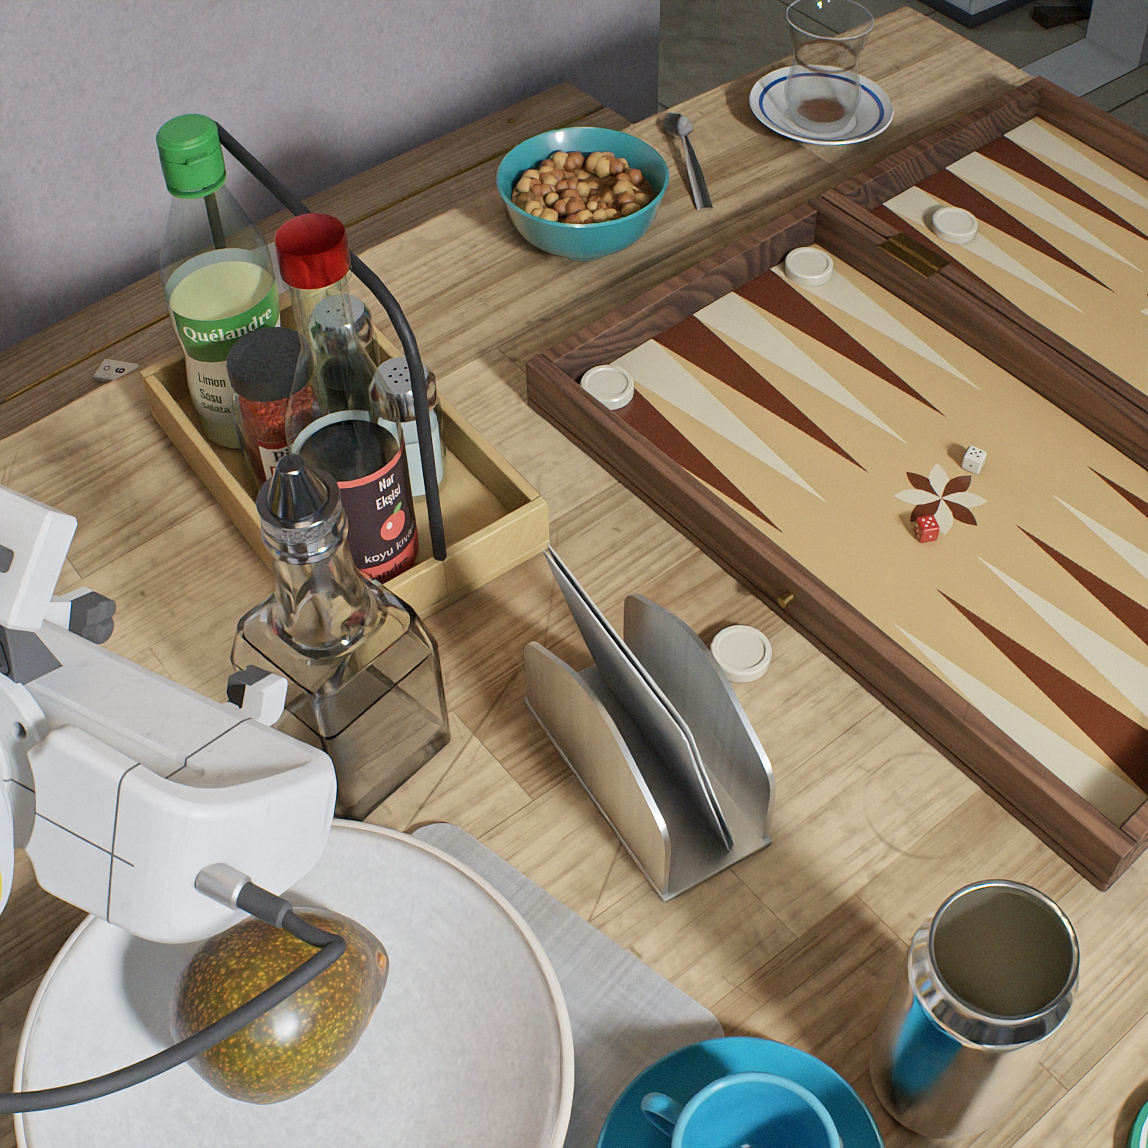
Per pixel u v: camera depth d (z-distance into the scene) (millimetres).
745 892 677
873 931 663
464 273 953
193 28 1309
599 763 675
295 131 1463
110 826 422
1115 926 660
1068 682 737
